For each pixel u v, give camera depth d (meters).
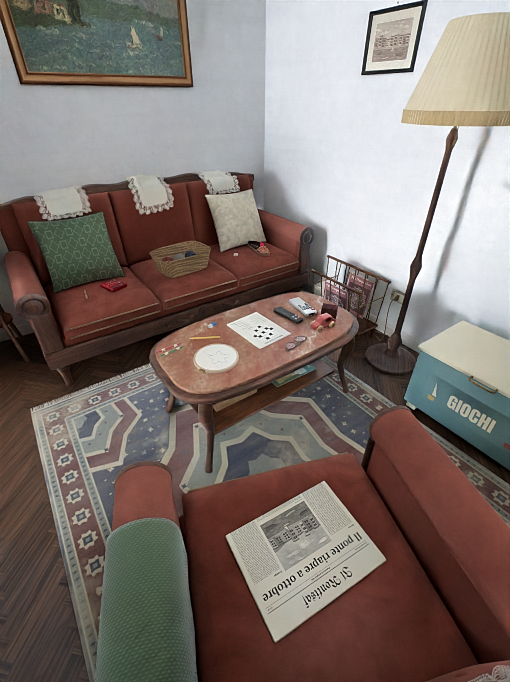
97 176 2.206
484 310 1.801
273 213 2.968
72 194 2.068
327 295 2.304
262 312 1.735
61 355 1.795
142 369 2.080
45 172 2.043
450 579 0.771
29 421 1.748
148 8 1.959
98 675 0.544
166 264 2.046
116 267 2.085
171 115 2.287
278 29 2.285
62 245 1.906
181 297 2.040
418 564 0.825
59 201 1.981
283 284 2.500
